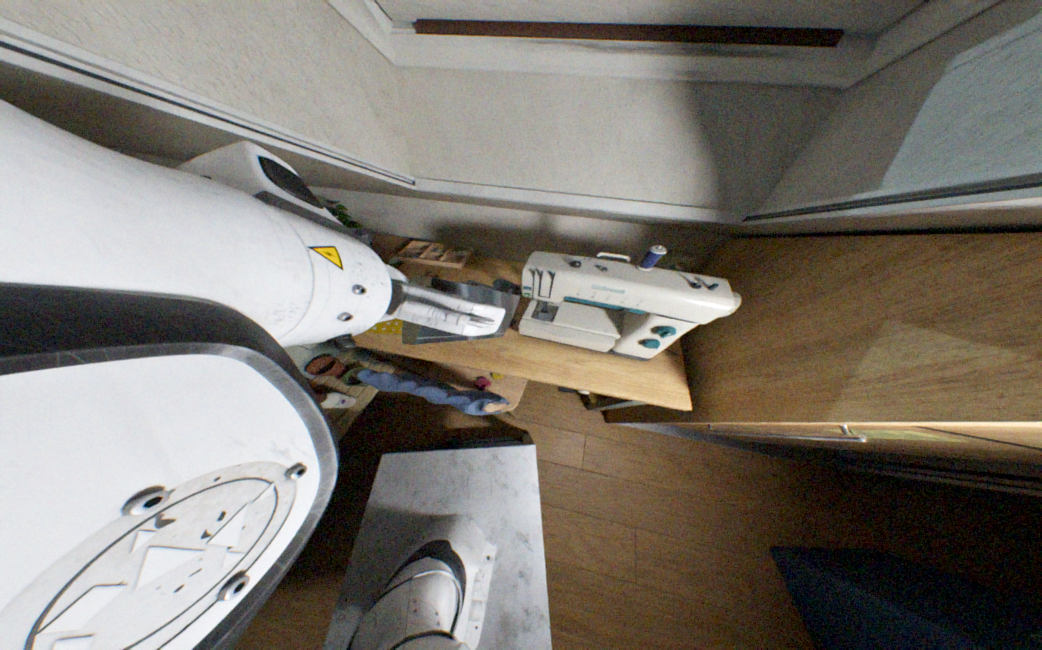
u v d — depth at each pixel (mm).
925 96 244
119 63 180
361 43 349
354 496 926
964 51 225
